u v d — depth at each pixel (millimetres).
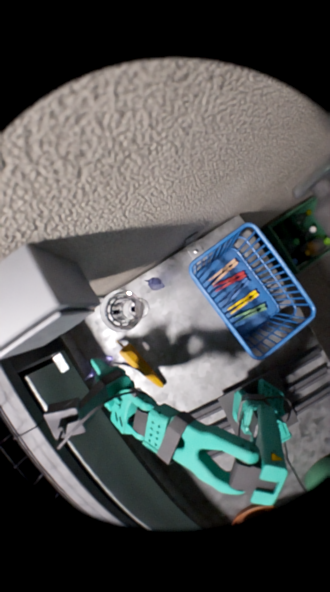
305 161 365
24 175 94
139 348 439
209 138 154
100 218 174
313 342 441
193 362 438
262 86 120
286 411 408
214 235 450
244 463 186
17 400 272
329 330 1318
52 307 140
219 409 414
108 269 307
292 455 429
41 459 268
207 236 450
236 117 144
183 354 439
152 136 121
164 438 228
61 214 140
